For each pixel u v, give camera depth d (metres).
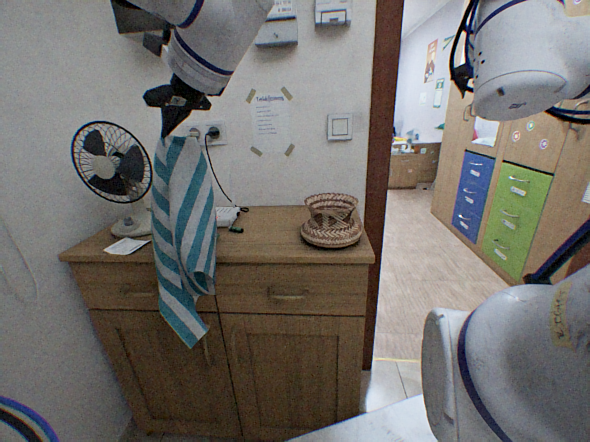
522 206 1.668
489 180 1.988
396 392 1.173
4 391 0.634
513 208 1.745
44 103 0.735
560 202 1.404
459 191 2.416
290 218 0.872
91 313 0.803
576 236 0.215
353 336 0.741
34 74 0.710
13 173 0.658
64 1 0.796
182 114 0.500
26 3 0.692
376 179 0.923
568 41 0.322
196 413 0.958
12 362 0.651
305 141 0.905
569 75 0.331
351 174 0.933
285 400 0.884
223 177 0.982
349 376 0.802
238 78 0.850
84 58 0.862
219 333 0.785
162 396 0.938
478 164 2.089
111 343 0.846
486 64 0.367
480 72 0.377
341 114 0.853
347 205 0.721
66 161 0.797
